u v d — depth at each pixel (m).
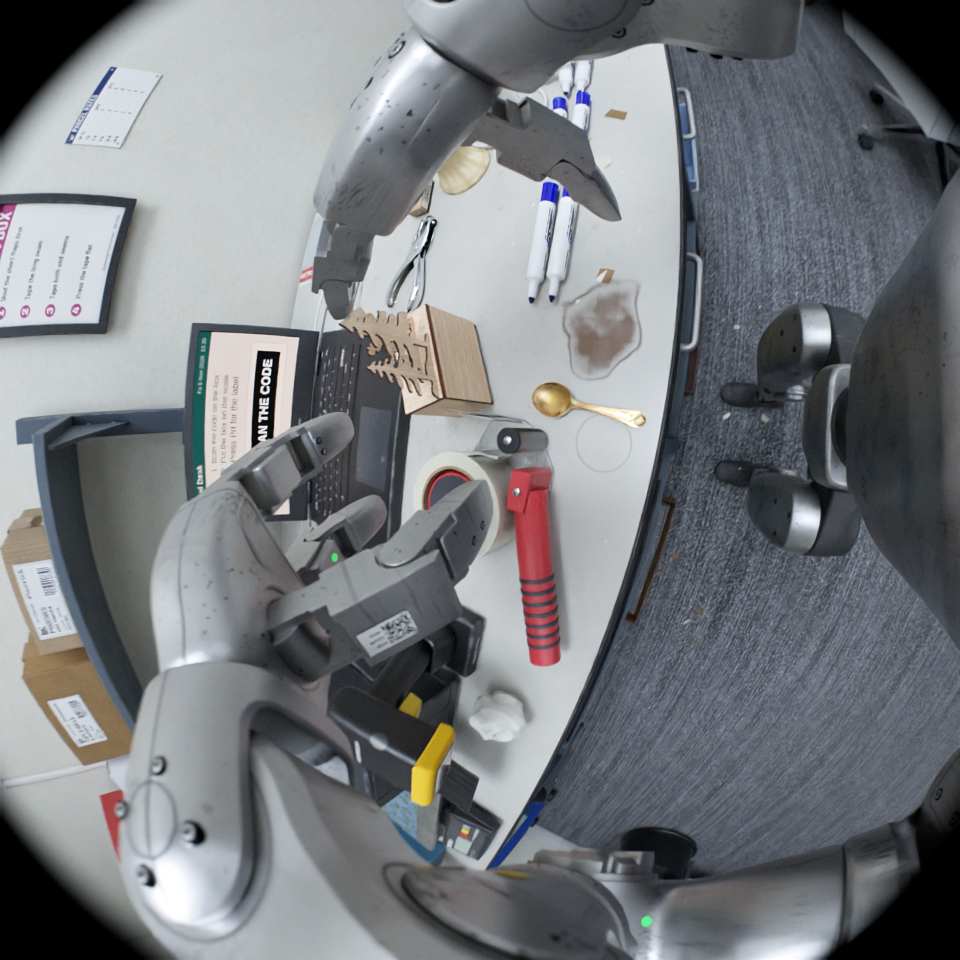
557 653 0.298
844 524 0.257
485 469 0.308
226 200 0.422
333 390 0.492
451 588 0.103
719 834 0.818
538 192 0.292
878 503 0.118
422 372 0.300
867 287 0.521
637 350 0.265
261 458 0.136
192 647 0.059
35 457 0.168
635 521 0.281
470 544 0.123
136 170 0.243
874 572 0.598
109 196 0.219
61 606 0.215
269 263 0.555
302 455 0.169
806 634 0.739
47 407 0.266
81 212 0.191
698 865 0.841
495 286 0.338
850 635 0.636
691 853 0.836
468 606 0.402
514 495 0.290
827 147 0.427
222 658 0.061
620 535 0.290
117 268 0.300
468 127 0.077
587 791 1.245
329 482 0.520
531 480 0.286
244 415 0.471
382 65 0.054
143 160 0.242
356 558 0.103
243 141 0.379
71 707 0.200
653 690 1.067
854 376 0.156
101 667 0.241
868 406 0.131
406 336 0.270
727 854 0.763
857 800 0.433
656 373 0.258
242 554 0.089
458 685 0.418
